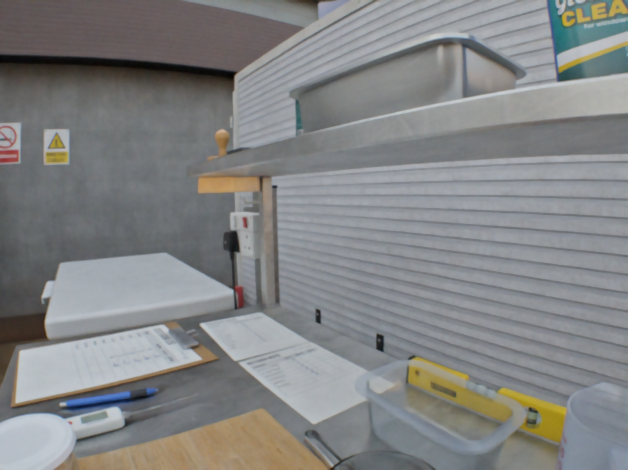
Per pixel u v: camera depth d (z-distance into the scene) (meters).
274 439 0.381
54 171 2.604
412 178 1.007
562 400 0.675
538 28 0.664
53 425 0.261
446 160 0.461
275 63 1.574
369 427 0.402
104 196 2.862
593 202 0.621
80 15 2.347
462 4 0.808
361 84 0.363
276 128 1.601
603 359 0.606
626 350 0.568
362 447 0.365
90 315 0.805
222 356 0.604
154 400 0.454
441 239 0.944
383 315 1.137
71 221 2.715
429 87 0.299
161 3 2.711
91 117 2.739
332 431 0.397
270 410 0.443
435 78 0.292
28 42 2.152
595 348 0.620
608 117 0.161
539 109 0.194
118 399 0.443
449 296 0.930
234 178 0.821
